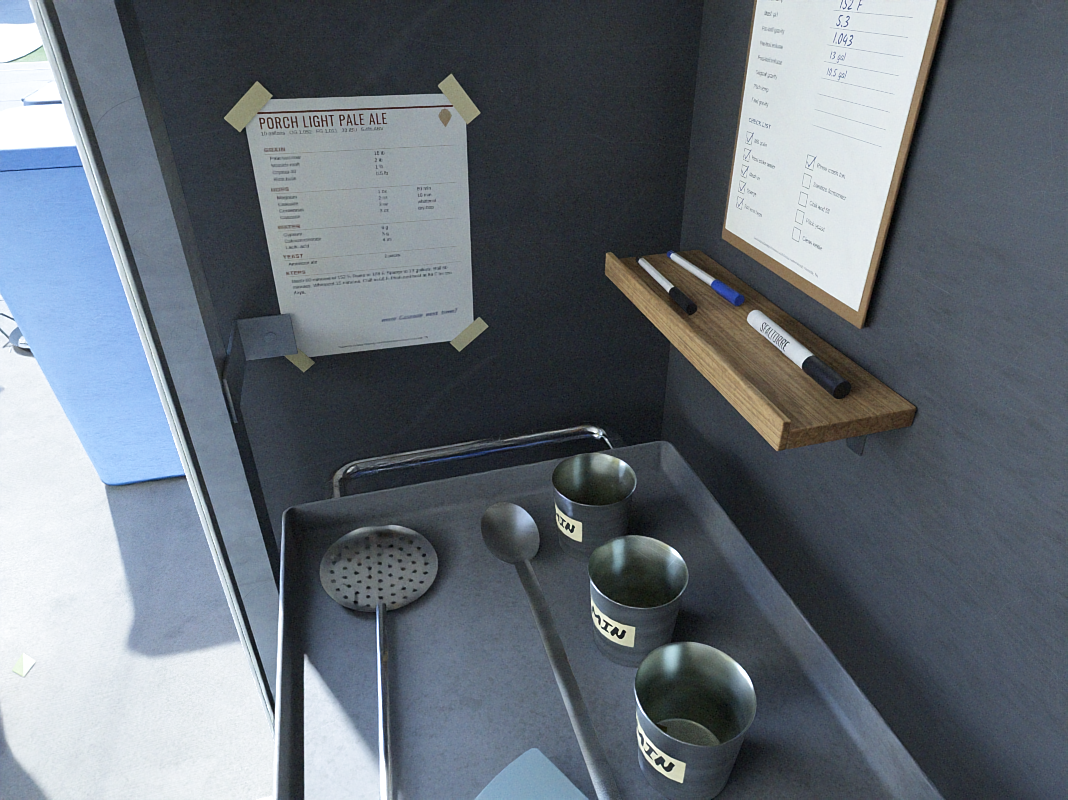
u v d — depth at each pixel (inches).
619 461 27.75
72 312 73.26
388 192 29.82
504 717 21.87
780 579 30.46
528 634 24.54
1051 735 18.55
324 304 31.49
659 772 19.20
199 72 25.96
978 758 21.11
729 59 28.31
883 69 20.10
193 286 24.08
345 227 30.06
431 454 32.04
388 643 24.29
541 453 39.05
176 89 26.03
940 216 19.50
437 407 35.79
